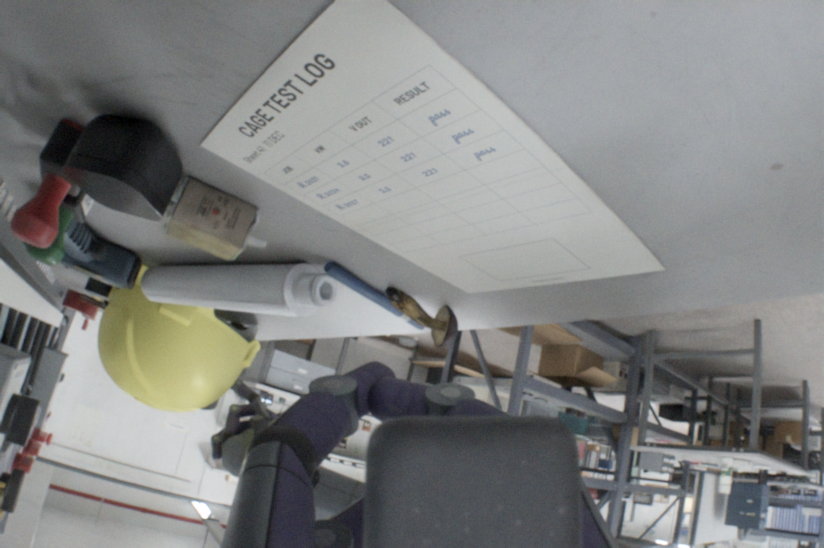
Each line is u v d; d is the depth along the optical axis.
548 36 0.128
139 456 3.316
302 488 0.120
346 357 4.607
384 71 0.157
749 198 0.167
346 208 0.265
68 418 3.046
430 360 4.765
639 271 0.250
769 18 0.098
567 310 0.339
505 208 0.224
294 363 3.545
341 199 0.256
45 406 1.159
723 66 0.117
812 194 0.151
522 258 0.271
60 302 1.282
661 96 0.136
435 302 0.396
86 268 0.467
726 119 0.135
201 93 0.192
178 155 0.253
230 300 0.405
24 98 0.224
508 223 0.237
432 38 0.140
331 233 0.308
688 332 2.793
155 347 0.557
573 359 2.998
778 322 2.308
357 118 0.185
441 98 0.163
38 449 0.890
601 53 0.128
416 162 0.205
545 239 0.243
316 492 0.594
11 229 0.225
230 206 0.285
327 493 0.597
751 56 0.110
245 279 0.390
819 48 0.099
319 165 0.227
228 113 0.201
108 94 0.206
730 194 0.169
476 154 0.189
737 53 0.111
